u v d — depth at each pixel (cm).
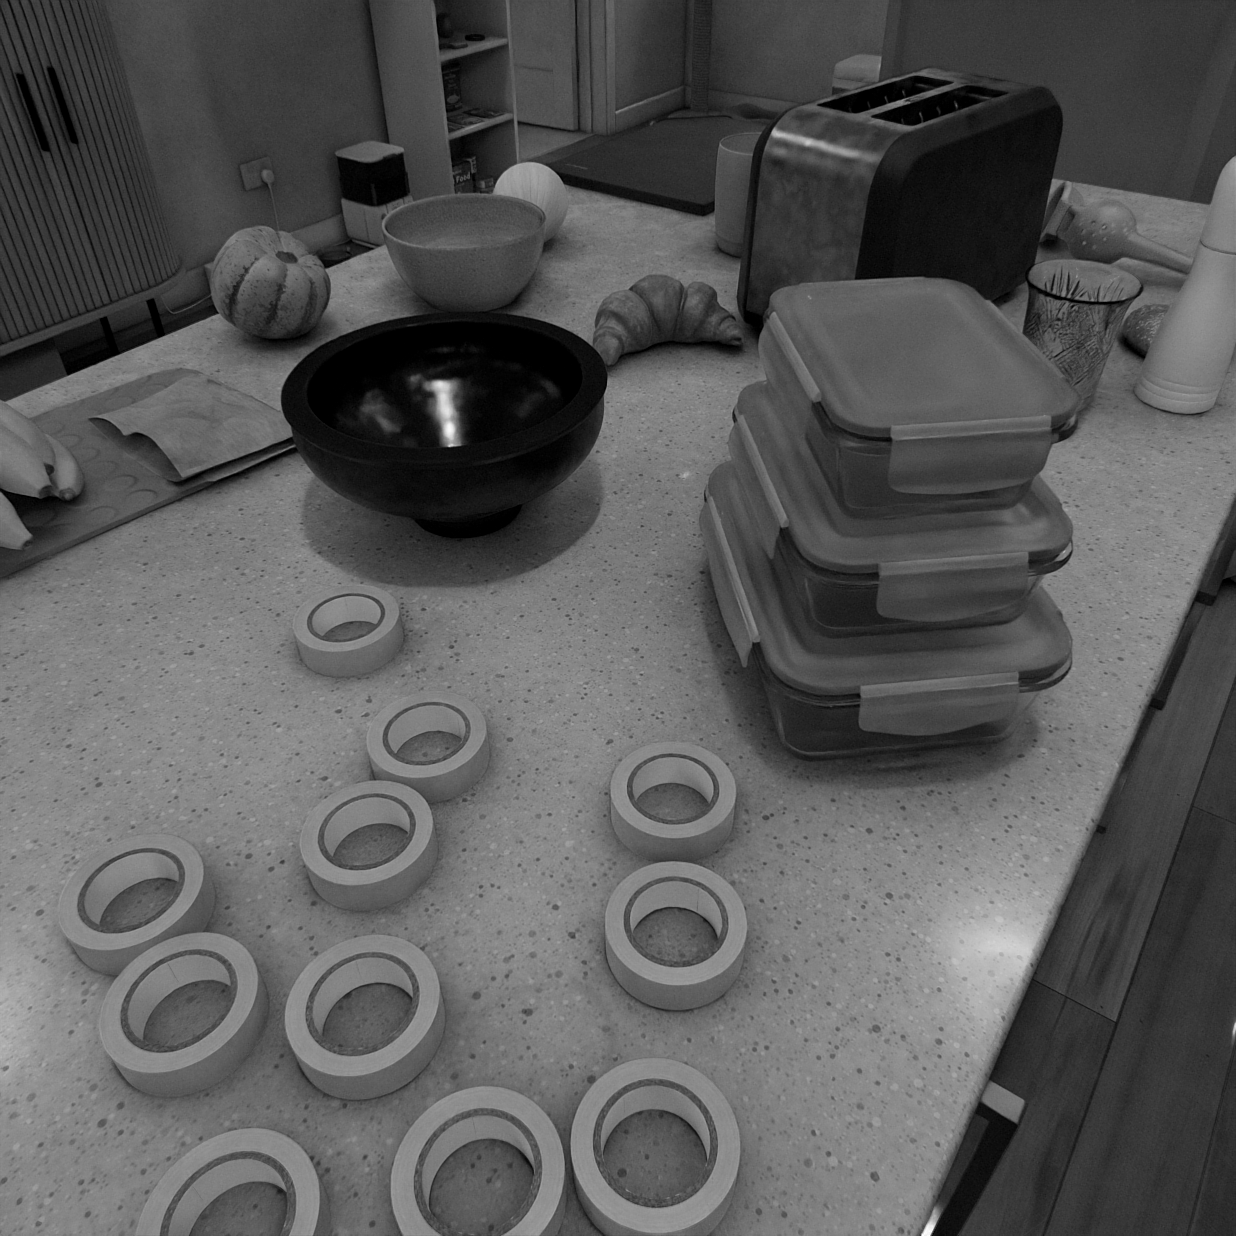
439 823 48.4
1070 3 153.4
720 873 46.1
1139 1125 124.8
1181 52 139.4
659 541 66.1
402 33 333.1
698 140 132.7
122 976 40.2
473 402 71.2
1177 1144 123.0
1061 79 158.6
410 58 336.6
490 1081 38.8
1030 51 162.6
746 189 99.1
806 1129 37.4
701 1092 36.5
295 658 57.5
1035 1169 120.9
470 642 58.5
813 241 80.1
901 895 45.2
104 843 47.6
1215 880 152.2
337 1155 36.8
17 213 229.1
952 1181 119.9
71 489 66.9
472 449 56.1
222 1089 38.7
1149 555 64.5
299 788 50.2
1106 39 149.5
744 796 49.6
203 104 302.9
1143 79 145.8
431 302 93.1
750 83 480.7
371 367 69.3
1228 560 99.9
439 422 70.6
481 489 57.2
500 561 64.5
